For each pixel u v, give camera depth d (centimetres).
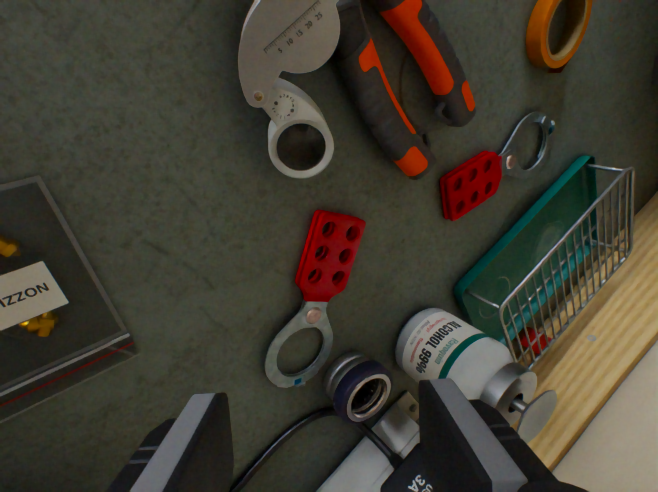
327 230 25.4
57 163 16.7
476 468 6.1
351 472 34.2
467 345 29.3
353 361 29.8
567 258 35.1
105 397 21.6
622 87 38.3
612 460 38.8
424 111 26.4
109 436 22.5
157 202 19.4
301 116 18.8
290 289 25.7
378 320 31.6
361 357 30.5
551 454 39.4
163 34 17.1
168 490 6.1
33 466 20.9
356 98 21.7
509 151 31.6
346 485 33.7
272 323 25.9
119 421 22.5
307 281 25.0
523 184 35.5
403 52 23.9
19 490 21.0
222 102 19.4
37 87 15.6
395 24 21.5
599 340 43.7
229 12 18.2
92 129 17.0
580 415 40.2
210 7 17.7
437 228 31.4
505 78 29.4
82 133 16.8
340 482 34.1
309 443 32.4
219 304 23.3
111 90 16.8
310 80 21.4
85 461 22.3
